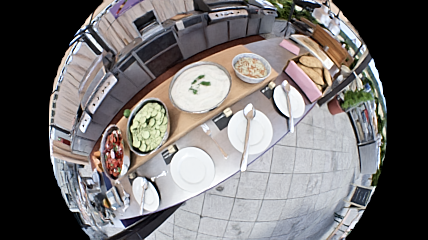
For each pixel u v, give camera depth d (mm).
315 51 631
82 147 1114
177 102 416
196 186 446
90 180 482
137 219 574
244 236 970
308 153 1213
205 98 406
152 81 1784
